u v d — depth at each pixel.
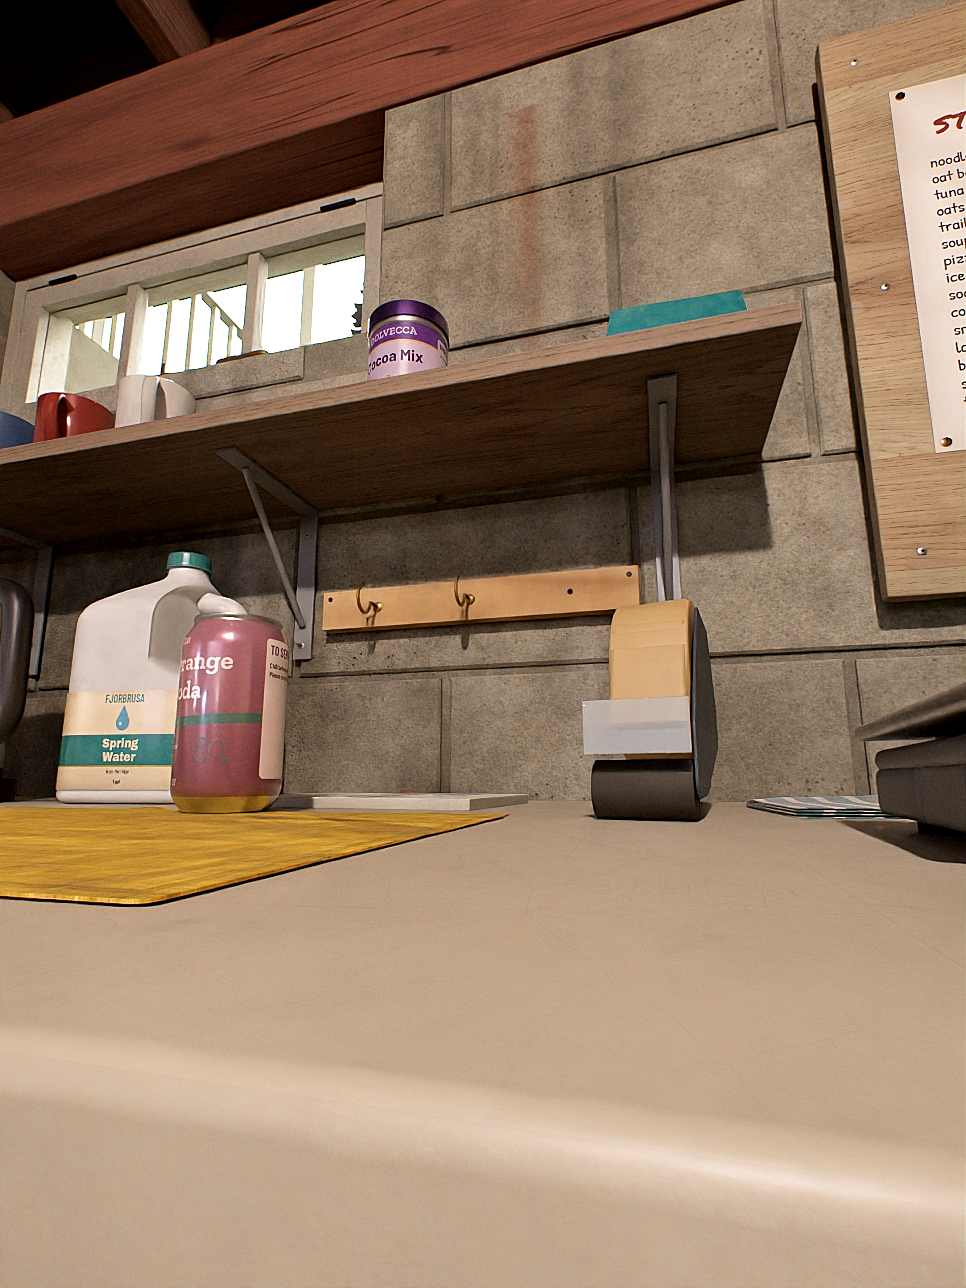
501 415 0.578
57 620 0.872
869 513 0.612
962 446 0.563
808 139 0.699
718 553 0.644
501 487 0.725
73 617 0.866
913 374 0.586
